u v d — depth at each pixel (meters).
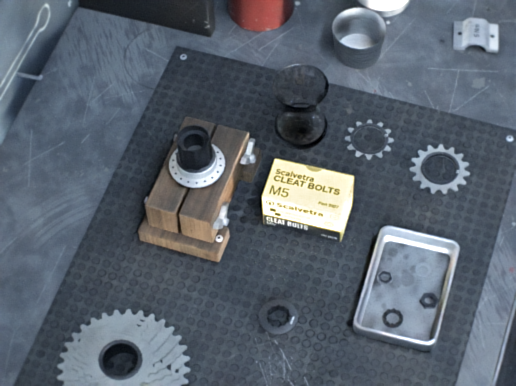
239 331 1.202
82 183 1.309
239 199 1.287
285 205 1.220
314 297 1.220
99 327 1.196
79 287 1.234
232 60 1.391
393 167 1.304
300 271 1.237
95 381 1.153
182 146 1.195
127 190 1.298
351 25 1.396
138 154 1.323
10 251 1.264
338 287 1.226
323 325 1.203
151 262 1.248
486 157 1.307
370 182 1.294
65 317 1.216
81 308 1.221
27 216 1.288
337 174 1.231
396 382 1.166
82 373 1.163
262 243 1.257
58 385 1.174
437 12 1.428
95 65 1.399
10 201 1.299
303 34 1.414
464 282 1.224
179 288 1.231
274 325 1.204
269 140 1.328
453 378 1.166
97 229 1.272
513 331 2.112
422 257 1.237
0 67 1.270
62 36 1.425
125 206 1.287
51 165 1.323
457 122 1.334
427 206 1.275
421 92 1.363
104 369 1.157
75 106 1.367
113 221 1.277
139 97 1.371
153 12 1.408
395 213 1.272
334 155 1.315
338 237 1.245
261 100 1.358
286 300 1.219
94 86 1.382
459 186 1.288
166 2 1.383
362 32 1.405
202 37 1.416
